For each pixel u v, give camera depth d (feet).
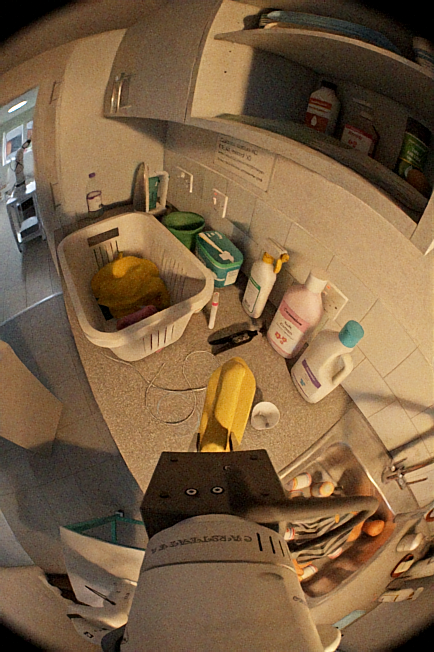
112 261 2.377
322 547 1.507
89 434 4.288
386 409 1.822
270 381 2.223
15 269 6.569
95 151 2.605
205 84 0.759
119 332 1.550
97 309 2.418
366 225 1.451
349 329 1.525
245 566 0.191
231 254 2.583
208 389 1.080
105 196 3.383
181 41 0.461
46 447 3.659
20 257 6.942
